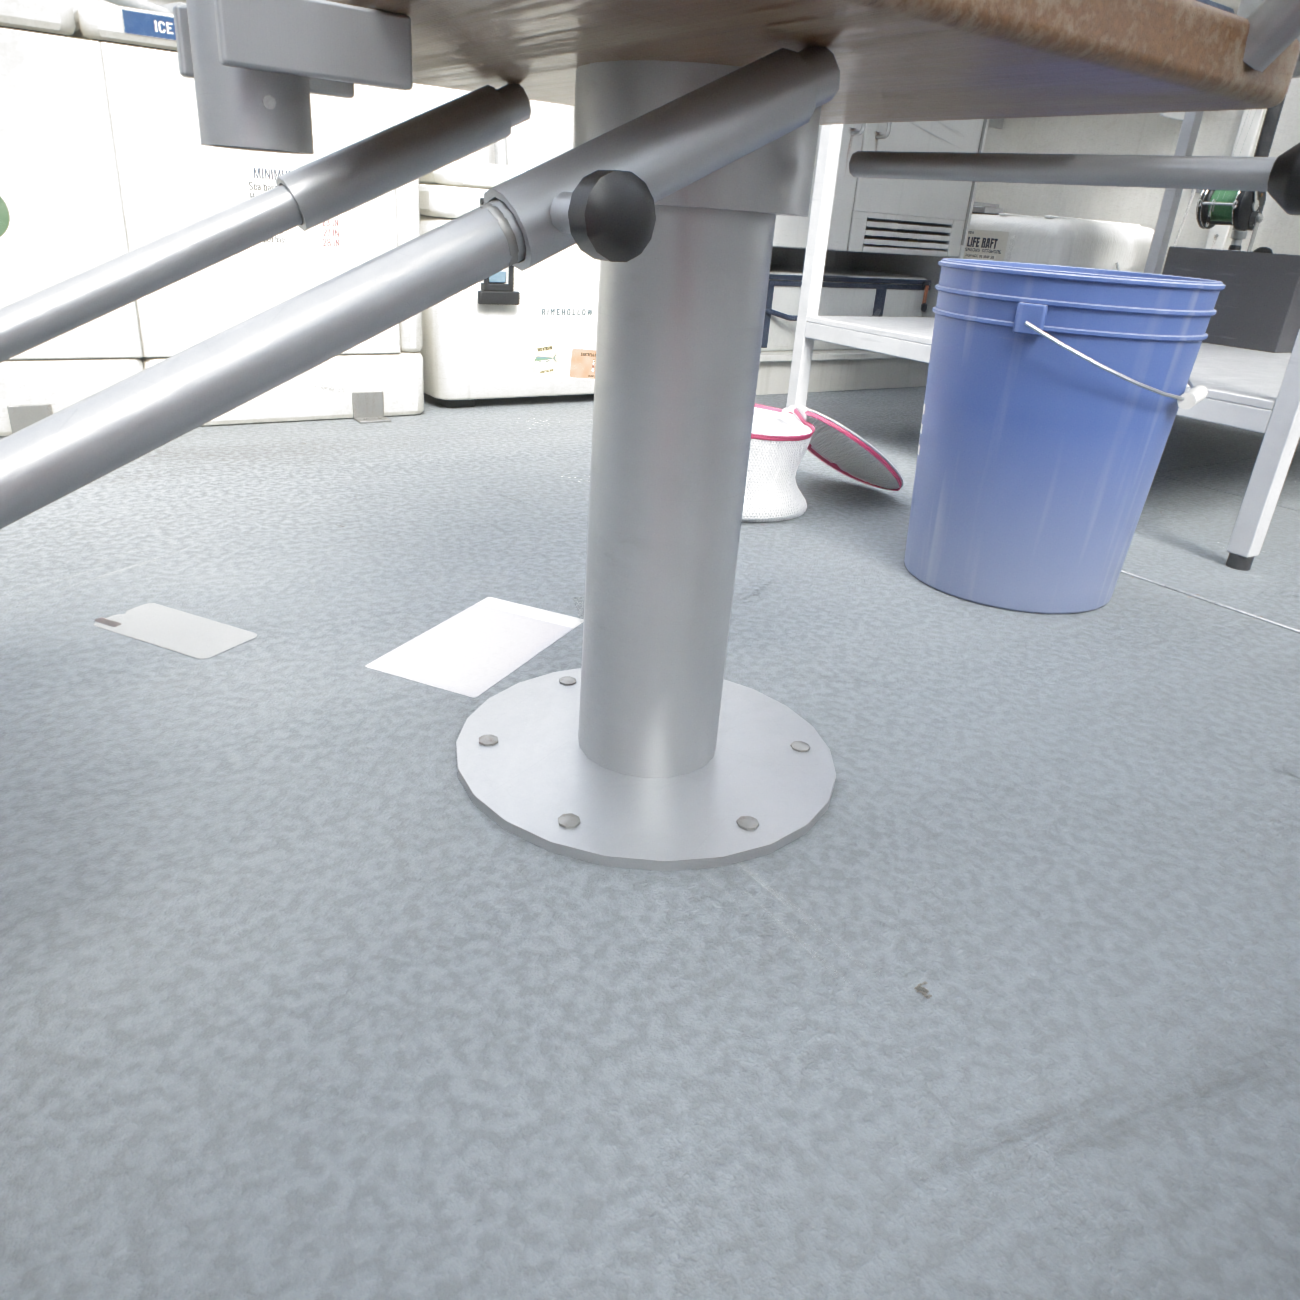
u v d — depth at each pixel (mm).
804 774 745
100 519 1206
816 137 573
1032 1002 551
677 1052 500
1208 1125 481
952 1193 438
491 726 780
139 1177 418
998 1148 461
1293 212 428
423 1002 520
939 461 1136
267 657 886
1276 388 1398
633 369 607
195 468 1449
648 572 655
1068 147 3106
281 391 1745
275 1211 408
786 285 2378
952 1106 481
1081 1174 451
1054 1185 445
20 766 697
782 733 802
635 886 621
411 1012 513
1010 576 1114
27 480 323
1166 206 2473
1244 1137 476
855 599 1132
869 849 676
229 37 406
